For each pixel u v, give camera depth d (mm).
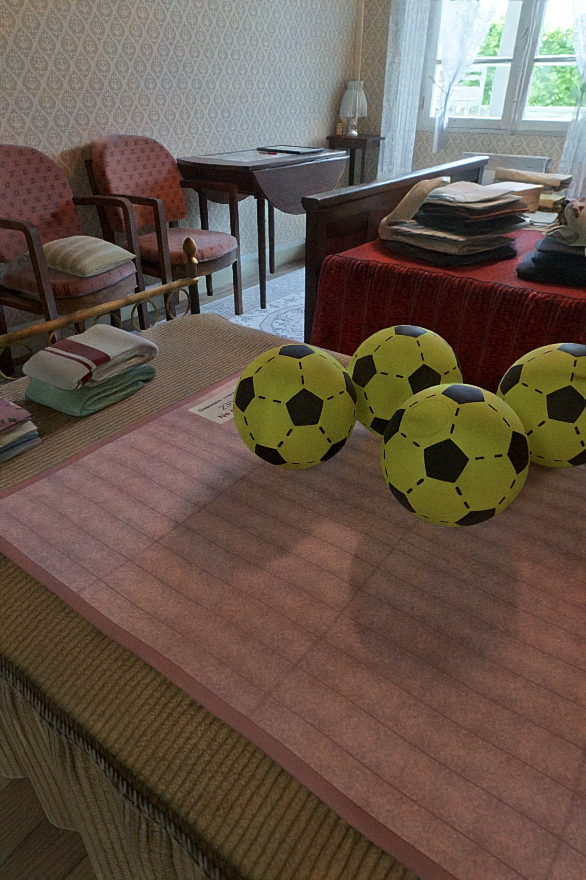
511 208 1929
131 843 587
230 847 499
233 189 2836
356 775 529
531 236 2290
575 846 485
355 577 742
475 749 553
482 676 620
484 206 1826
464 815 503
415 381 896
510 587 730
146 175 2784
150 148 2798
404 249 2007
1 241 2206
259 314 3197
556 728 572
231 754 549
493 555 779
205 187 2900
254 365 873
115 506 863
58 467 949
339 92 4009
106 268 2283
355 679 616
